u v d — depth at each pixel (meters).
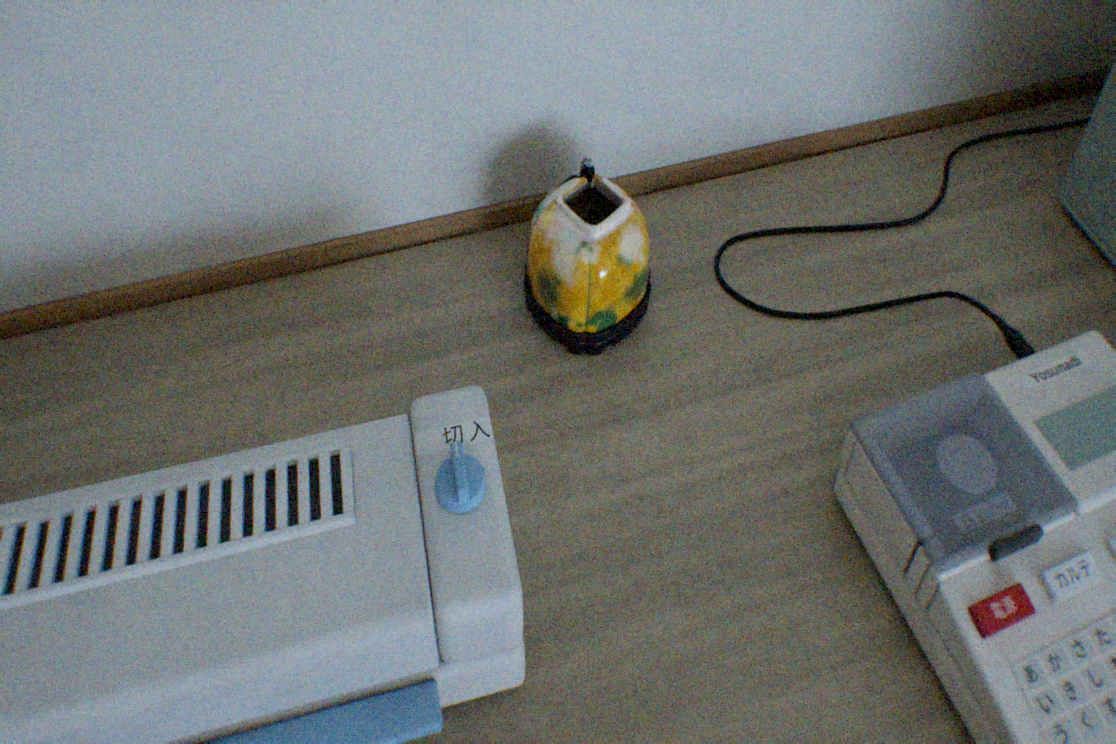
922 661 0.451
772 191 0.668
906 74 0.681
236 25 0.514
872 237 0.637
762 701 0.439
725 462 0.523
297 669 0.379
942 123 0.717
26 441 0.533
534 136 0.617
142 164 0.547
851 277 0.613
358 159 0.588
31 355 0.574
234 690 0.376
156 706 0.369
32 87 0.502
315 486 0.427
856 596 0.472
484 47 0.567
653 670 0.448
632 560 0.485
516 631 0.406
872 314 0.593
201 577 0.399
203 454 0.527
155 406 0.549
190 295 0.608
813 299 0.601
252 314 0.594
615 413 0.544
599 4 0.573
